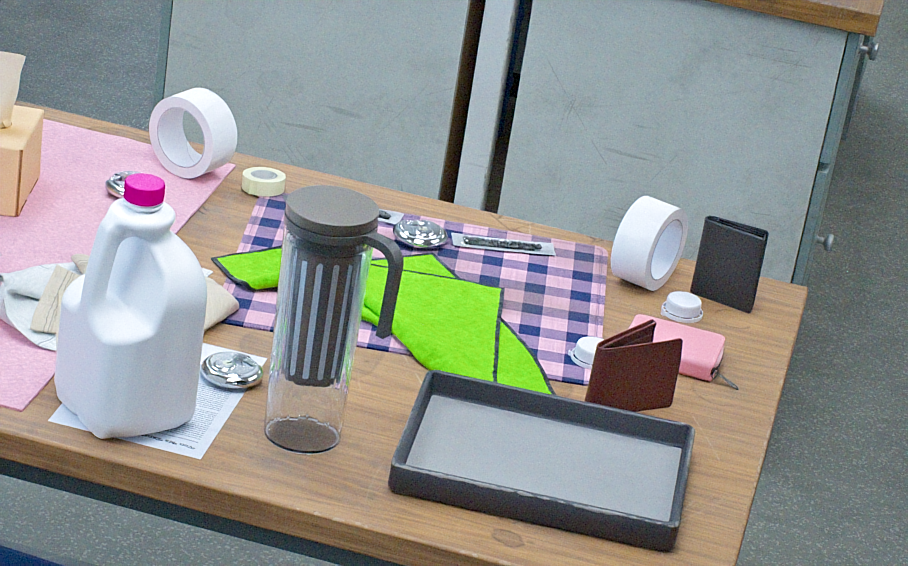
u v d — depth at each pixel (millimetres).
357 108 4267
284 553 3925
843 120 4427
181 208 3019
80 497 3994
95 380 2480
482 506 2471
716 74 4067
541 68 4146
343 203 2460
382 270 2930
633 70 4103
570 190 4220
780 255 4163
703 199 4161
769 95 4057
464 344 2785
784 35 4009
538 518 2464
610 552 2443
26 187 2963
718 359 2811
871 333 4933
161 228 2448
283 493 2461
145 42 5831
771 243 4159
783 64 4029
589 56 4114
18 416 2527
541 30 4119
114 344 2449
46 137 3159
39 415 2535
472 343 2791
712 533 2501
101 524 3930
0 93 2930
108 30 5869
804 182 4100
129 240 2500
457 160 4405
